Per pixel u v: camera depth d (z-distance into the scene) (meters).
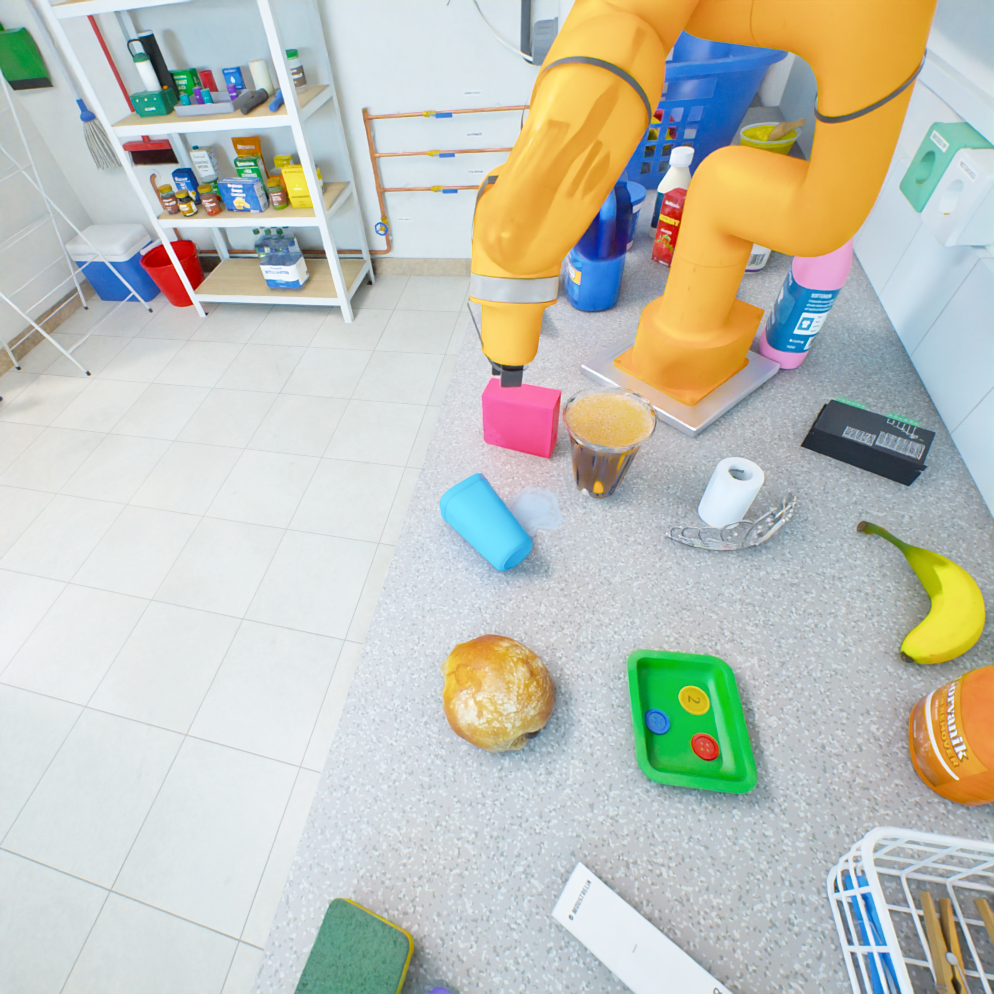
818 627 0.509
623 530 0.606
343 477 1.927
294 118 1.933
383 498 1.839
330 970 0.369
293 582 1.662
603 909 0.382
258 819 1.248
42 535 1.926
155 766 1.354
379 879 0.424
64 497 2.041
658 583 0.559
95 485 2.063
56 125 2.680
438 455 0.719
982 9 0.683
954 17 0.737
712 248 0.591
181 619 1.626
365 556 1.692
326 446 2.044
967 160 0.611
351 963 0.370
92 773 1.363
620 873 0.408
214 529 1.843
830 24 0.355
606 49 0.333
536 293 0.444
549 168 0.359
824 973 0.360
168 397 2.379
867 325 0.782
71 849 1.256
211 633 1.582
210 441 2.148
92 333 2.838
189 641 1.573
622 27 0.332
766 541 0.575
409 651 0.544
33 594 1.758
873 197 0.464
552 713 0.489
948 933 0.356
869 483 0.606
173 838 1.244
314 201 2.159
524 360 0.471
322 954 0.375
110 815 1.293
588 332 0.854
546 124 0.351
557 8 1.870
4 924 1.176
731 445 0.667
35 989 1.097
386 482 1.886
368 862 0.432
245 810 1.264
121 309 2.974
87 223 3.053
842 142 0.409
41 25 2.285
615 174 0.366
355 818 0.454
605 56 0.333
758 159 0.527
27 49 2.363
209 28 2.184
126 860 1.227
